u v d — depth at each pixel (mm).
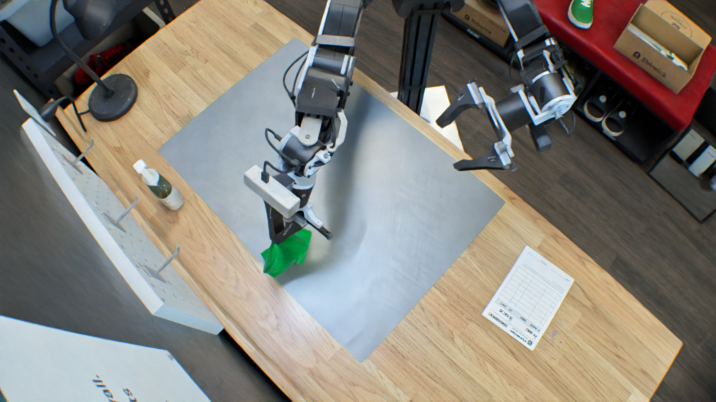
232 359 730
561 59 746
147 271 613
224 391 533
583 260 917
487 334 867
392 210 965
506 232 944
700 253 1817
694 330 1689
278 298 900
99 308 395
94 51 1492
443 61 2209
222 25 1169
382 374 843
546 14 1778
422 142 1024
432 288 903
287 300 899
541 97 688
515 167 713
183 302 661
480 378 835
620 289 891
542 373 834
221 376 581
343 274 916
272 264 810
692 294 1749
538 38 870
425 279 909
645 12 1665
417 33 1027
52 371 229
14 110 674
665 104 1612
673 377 1621
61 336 274
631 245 1843
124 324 422
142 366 364
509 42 2172
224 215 966
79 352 280
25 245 342
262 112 1060
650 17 1663
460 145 1501
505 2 856
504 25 2048
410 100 1274
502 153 722
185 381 428
